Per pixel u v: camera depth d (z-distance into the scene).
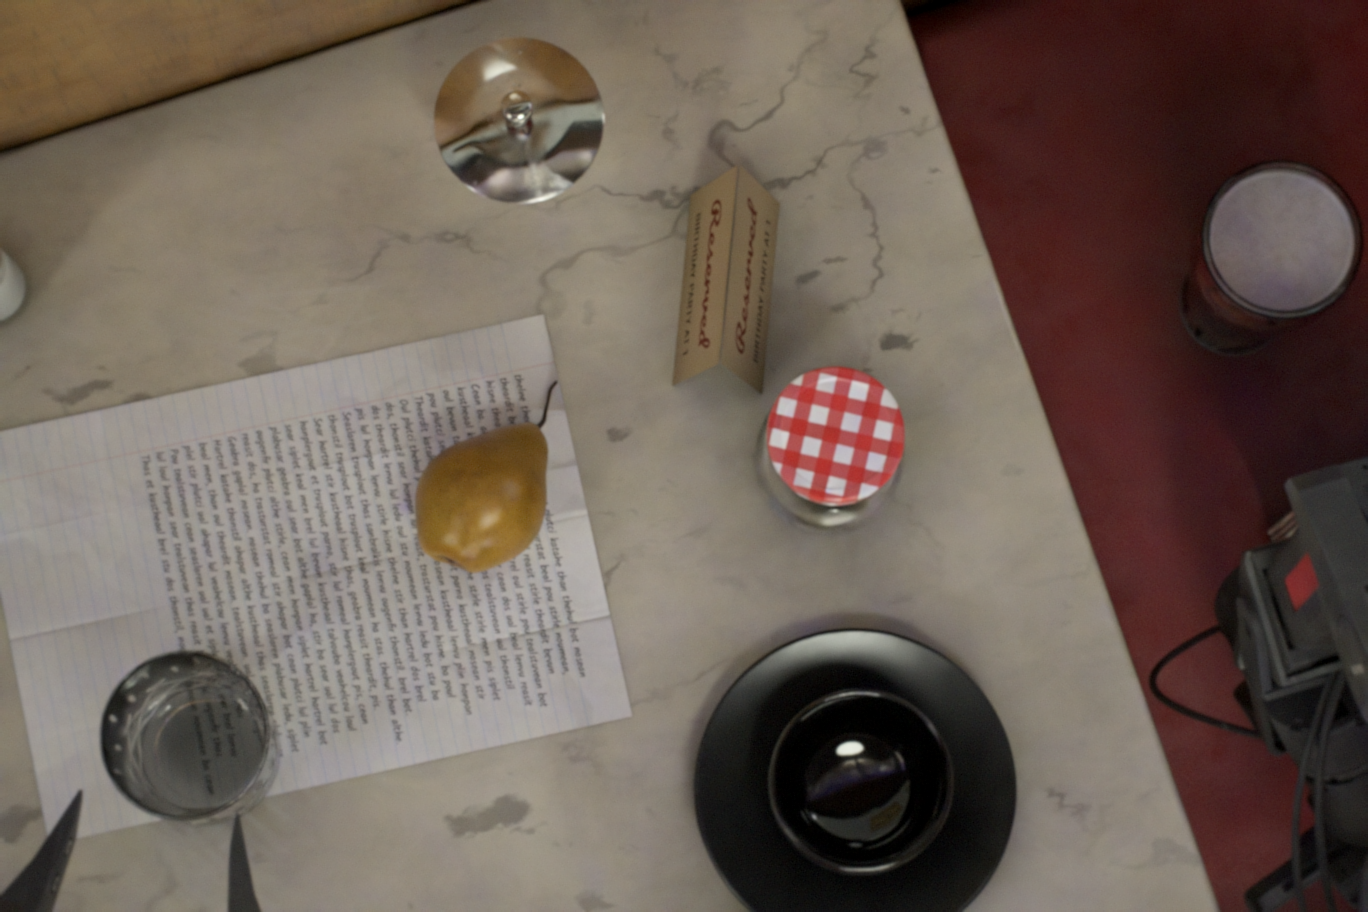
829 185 1.947
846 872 1.820
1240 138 2.245
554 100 1.886
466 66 1.892
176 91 1.950
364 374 1.928
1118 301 2.229
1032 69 2.251
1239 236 2.063
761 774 1.886
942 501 1.921
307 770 1.895
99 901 1.885
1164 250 2.234
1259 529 2.207
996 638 1.909
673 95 1.954
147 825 1.891
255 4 1.851
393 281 1.937
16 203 1.942
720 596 1.912
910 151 1.950
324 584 1.911
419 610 1.909
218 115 1.950
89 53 1.841
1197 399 2.220
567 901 1.887
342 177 1.946
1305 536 1.666
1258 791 2.183
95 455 1.921
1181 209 2.238
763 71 1.956
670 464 1.923
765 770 1.886
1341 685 1.881
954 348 1.933
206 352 1.930
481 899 1.887
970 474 1.923
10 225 1.940
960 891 1.869
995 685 1.906
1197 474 2.212
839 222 1.944
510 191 1.882
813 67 1.957
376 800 1.894
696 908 1.887
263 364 1.930
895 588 1.913
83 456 1.920
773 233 1.936
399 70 1.955
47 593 1.909
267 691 1.902
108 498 1.917
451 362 1.930
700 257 1.912
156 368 1.929
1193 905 1.889
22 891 1.433
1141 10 2.257
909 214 1.945
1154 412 2.218
